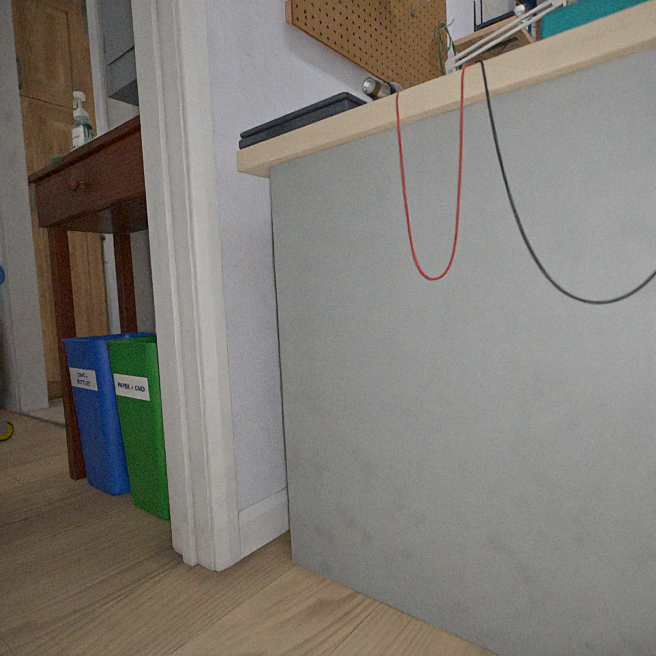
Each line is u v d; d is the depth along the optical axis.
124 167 0.938
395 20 1.254
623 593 0.504
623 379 0.486
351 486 0.731
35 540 0.961
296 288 0.768
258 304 0.900
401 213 0.634
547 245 0.521
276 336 0.939
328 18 1.029
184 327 0.808
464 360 0.595
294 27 0.973
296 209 0.753
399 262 0.642
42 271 2.360
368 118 0.630
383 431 0.683
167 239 0.796
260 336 0.905
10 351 2.178
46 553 0.908
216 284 0.805
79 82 2.495
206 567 0.829
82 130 1.110
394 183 0.636
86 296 2.534
